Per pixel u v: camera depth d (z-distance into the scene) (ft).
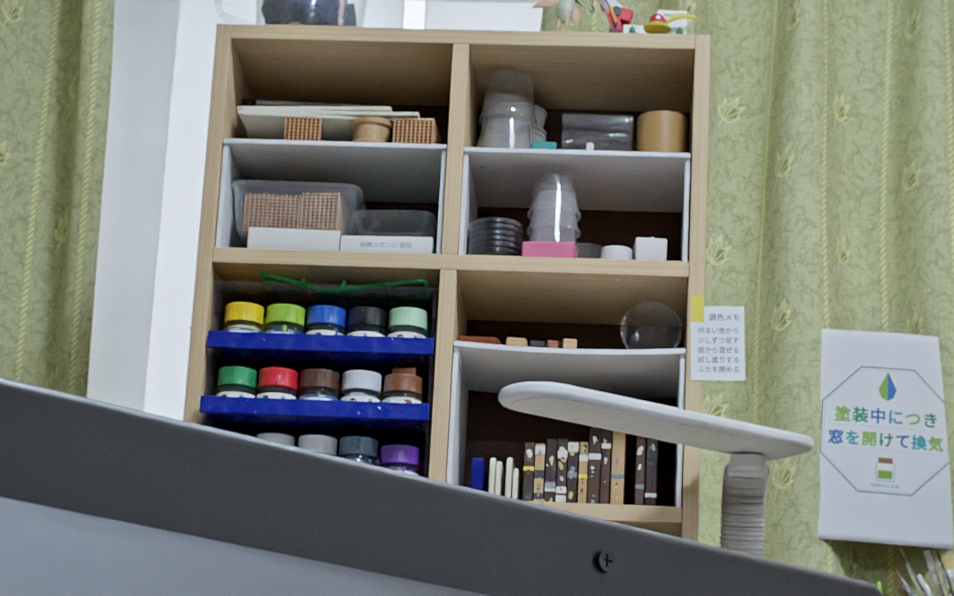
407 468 7.100
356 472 1.921
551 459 7.151
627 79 7.517
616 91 7.616
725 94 8.419
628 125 7.755
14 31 8.578
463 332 7.478
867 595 2.291
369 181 7.546
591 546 2.072
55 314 8.320
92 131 8.354
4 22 8.553
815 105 8.184
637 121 7.364
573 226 7.212
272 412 6.994
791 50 8.253
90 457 1.765
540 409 6.471
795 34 8.254
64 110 8.530
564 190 7.231
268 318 7.177
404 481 1.951
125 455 1.785
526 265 7.108
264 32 7.362
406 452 7.017
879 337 7.946
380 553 1.923
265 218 7.311
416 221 7.712
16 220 8.413
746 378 8.090
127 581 1.734
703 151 7.169
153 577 1.754
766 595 2.201
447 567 1.965
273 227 7.303
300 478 1.885
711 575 2.160
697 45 7.261
